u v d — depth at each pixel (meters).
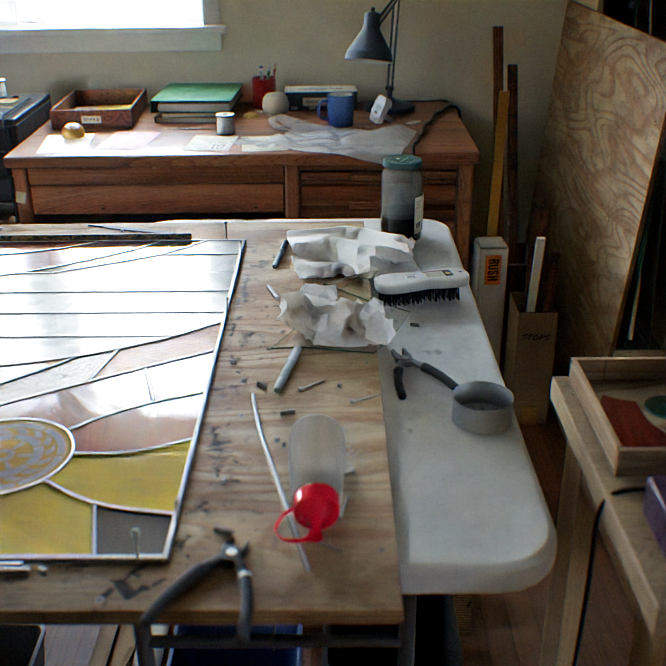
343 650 1.821
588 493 1.295
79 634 1.946
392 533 1.045
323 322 1.436
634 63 2.350
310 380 1.374
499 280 2.676
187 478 1.137
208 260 1.815
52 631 1.954
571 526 1.385
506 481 1.167
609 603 2.018
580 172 2.758
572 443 1.261
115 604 0.943
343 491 1.119
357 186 2.627
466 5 3.078
